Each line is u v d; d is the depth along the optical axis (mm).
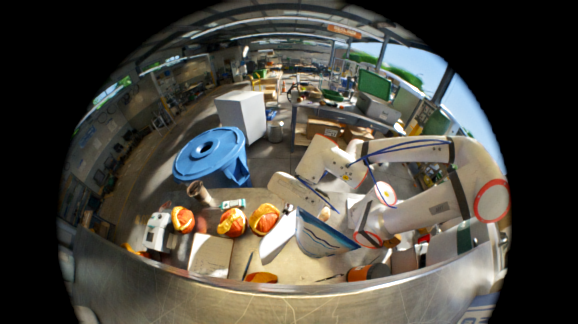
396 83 1498
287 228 567
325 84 4475
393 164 2088
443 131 954
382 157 304
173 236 580
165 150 2288
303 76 5303
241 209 644
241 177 1145
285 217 571
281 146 2095
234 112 1504
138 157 2393
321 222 352
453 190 123
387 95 1086
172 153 2195
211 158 850
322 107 1223
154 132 2972
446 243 241
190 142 963
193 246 564
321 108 1239
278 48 4835
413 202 241
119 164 2417
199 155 854
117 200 1782
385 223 338
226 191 684
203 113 2951
